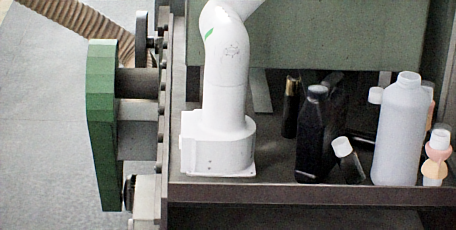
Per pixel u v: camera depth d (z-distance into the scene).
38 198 3.357
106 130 2.460
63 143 3.746
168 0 2.468
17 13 5.072
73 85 4.257
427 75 1.956
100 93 2.349
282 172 1.634
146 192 1.670
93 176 3.522
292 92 1.702
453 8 1.811
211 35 1.528
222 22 1.531
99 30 3.098
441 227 1.712
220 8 1.588
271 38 1.759
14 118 3.923
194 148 1.582
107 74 2.347
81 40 4.760
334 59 1.788
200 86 1.945
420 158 1.681
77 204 3.335
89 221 3.239
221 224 1.806
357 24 1.754
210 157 1.590
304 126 1.537
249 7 1.628
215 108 1.573
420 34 1.770
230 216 1.834
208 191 1.520
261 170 1.636
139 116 2.575
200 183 1.513
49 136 3.794
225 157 1.592
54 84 4.256
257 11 1.730
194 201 1.529
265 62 1.783
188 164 1.607
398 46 1.781
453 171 1.654
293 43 1.766
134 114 2.585
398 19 1.753
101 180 2.778
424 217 1.831
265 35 1.755
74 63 4.487
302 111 1.530
